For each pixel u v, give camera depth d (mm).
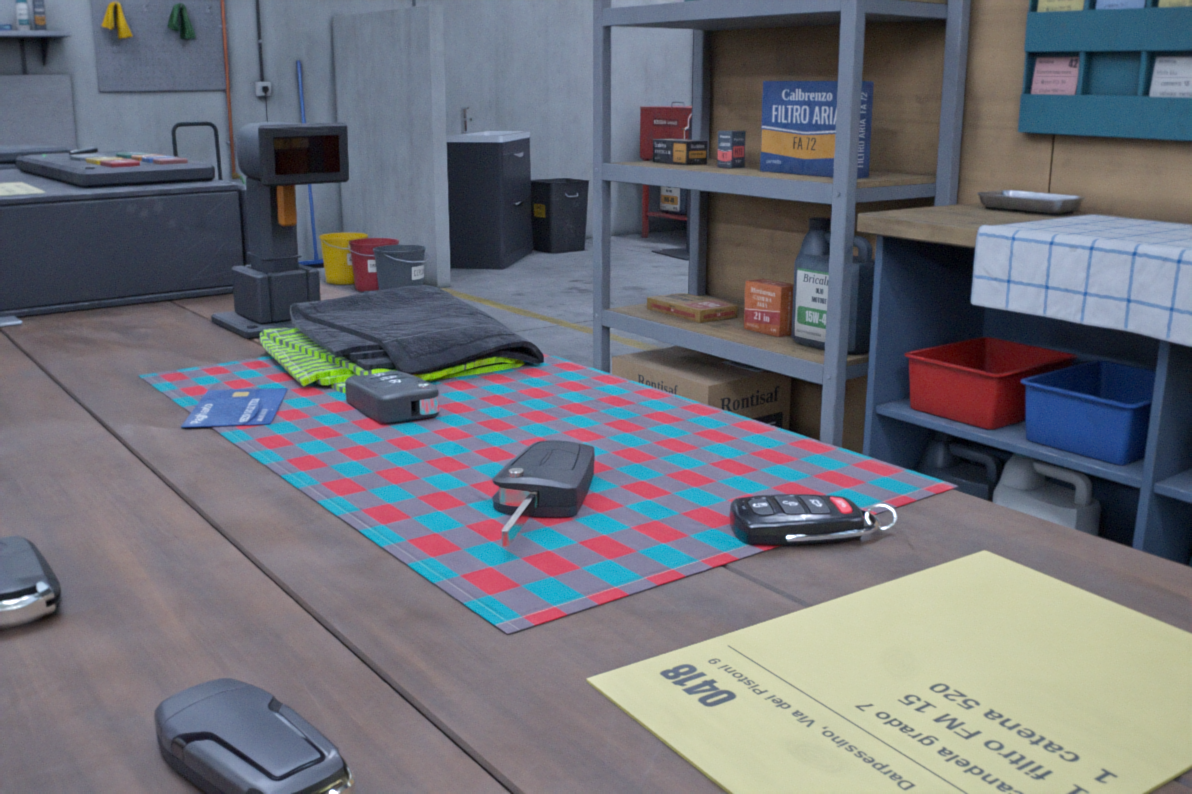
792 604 456
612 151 8877
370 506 561
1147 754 348
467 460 630
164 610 450
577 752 355
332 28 7341
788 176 2627
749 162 3108
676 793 334
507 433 679
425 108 6517
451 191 7336
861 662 407
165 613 448
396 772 344
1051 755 348
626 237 8969
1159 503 1992
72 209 1036
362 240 6739
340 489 585
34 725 367
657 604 457
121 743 357
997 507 561
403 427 691
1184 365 1940
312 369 785
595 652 418
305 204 7488
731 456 637
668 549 509
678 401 748
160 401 752
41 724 367
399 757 352
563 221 8077
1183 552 2096
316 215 7550
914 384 2391
